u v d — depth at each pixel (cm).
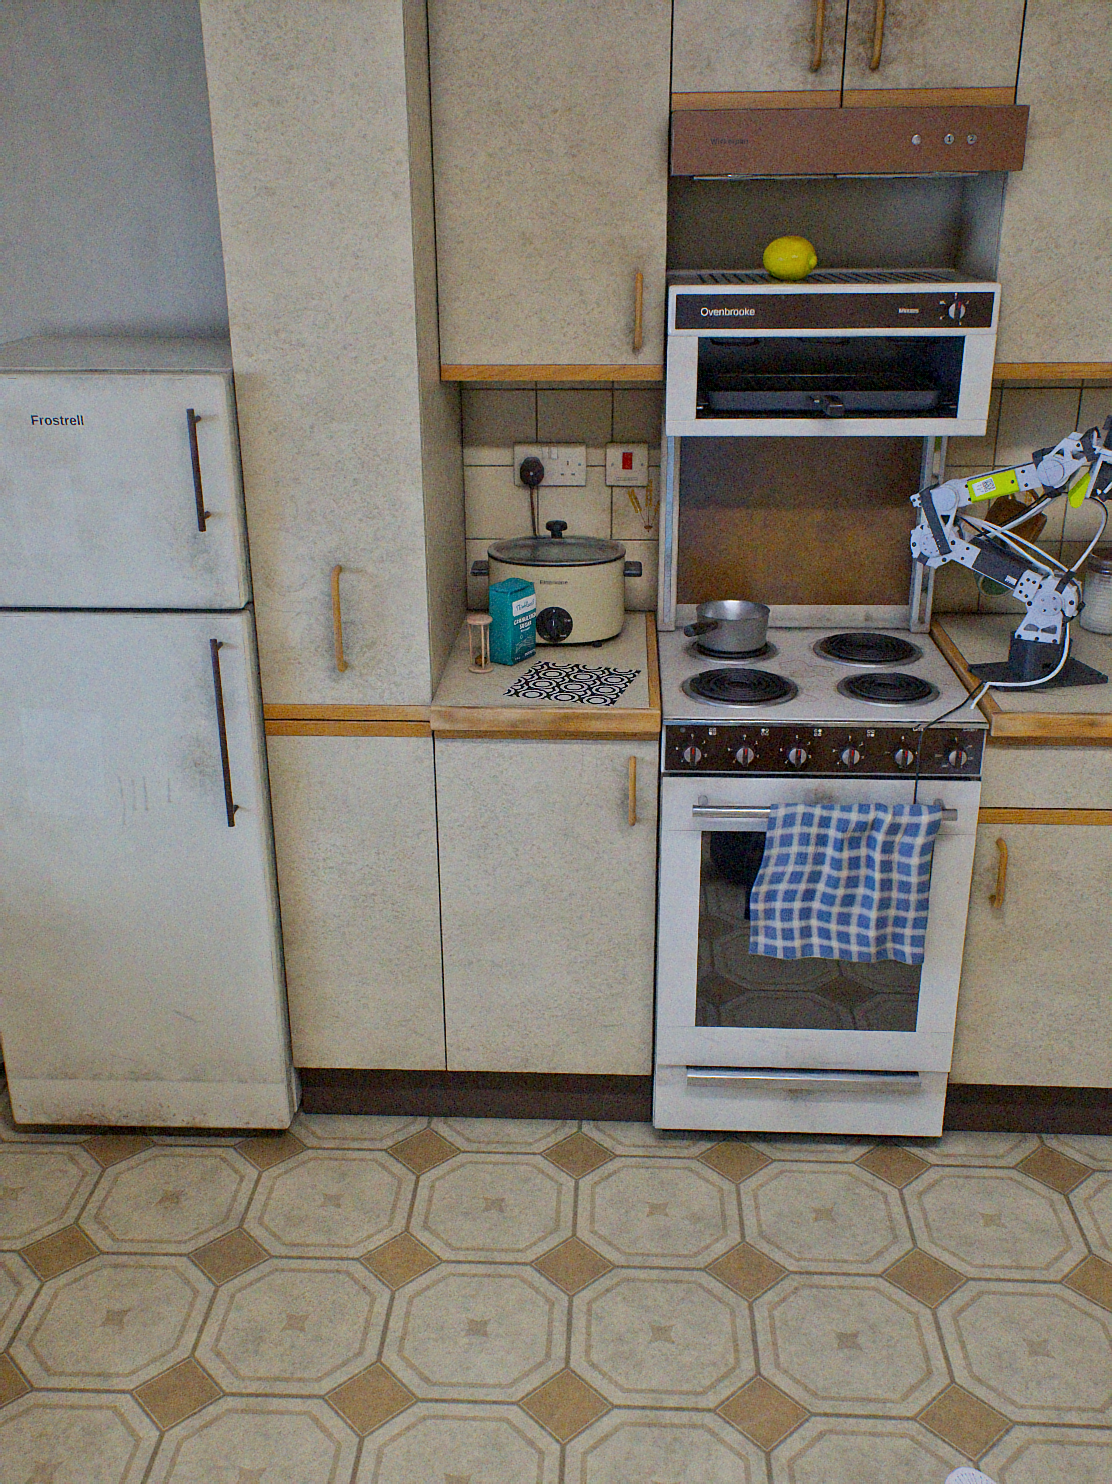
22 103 269.2
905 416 246.0
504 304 247.0
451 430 269.6
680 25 230.1
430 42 232.8
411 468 232.0
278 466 233.0
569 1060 271.9
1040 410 279.4
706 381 272.0
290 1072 277.7
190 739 246.1
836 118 223.9
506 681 256.3
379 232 219.1
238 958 261.5
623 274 244.2
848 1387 221.1
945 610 294.8
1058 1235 252.7
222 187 217.9
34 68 266.9
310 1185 266.2
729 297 238.1
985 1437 212.4
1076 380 277.0
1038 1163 271.1
